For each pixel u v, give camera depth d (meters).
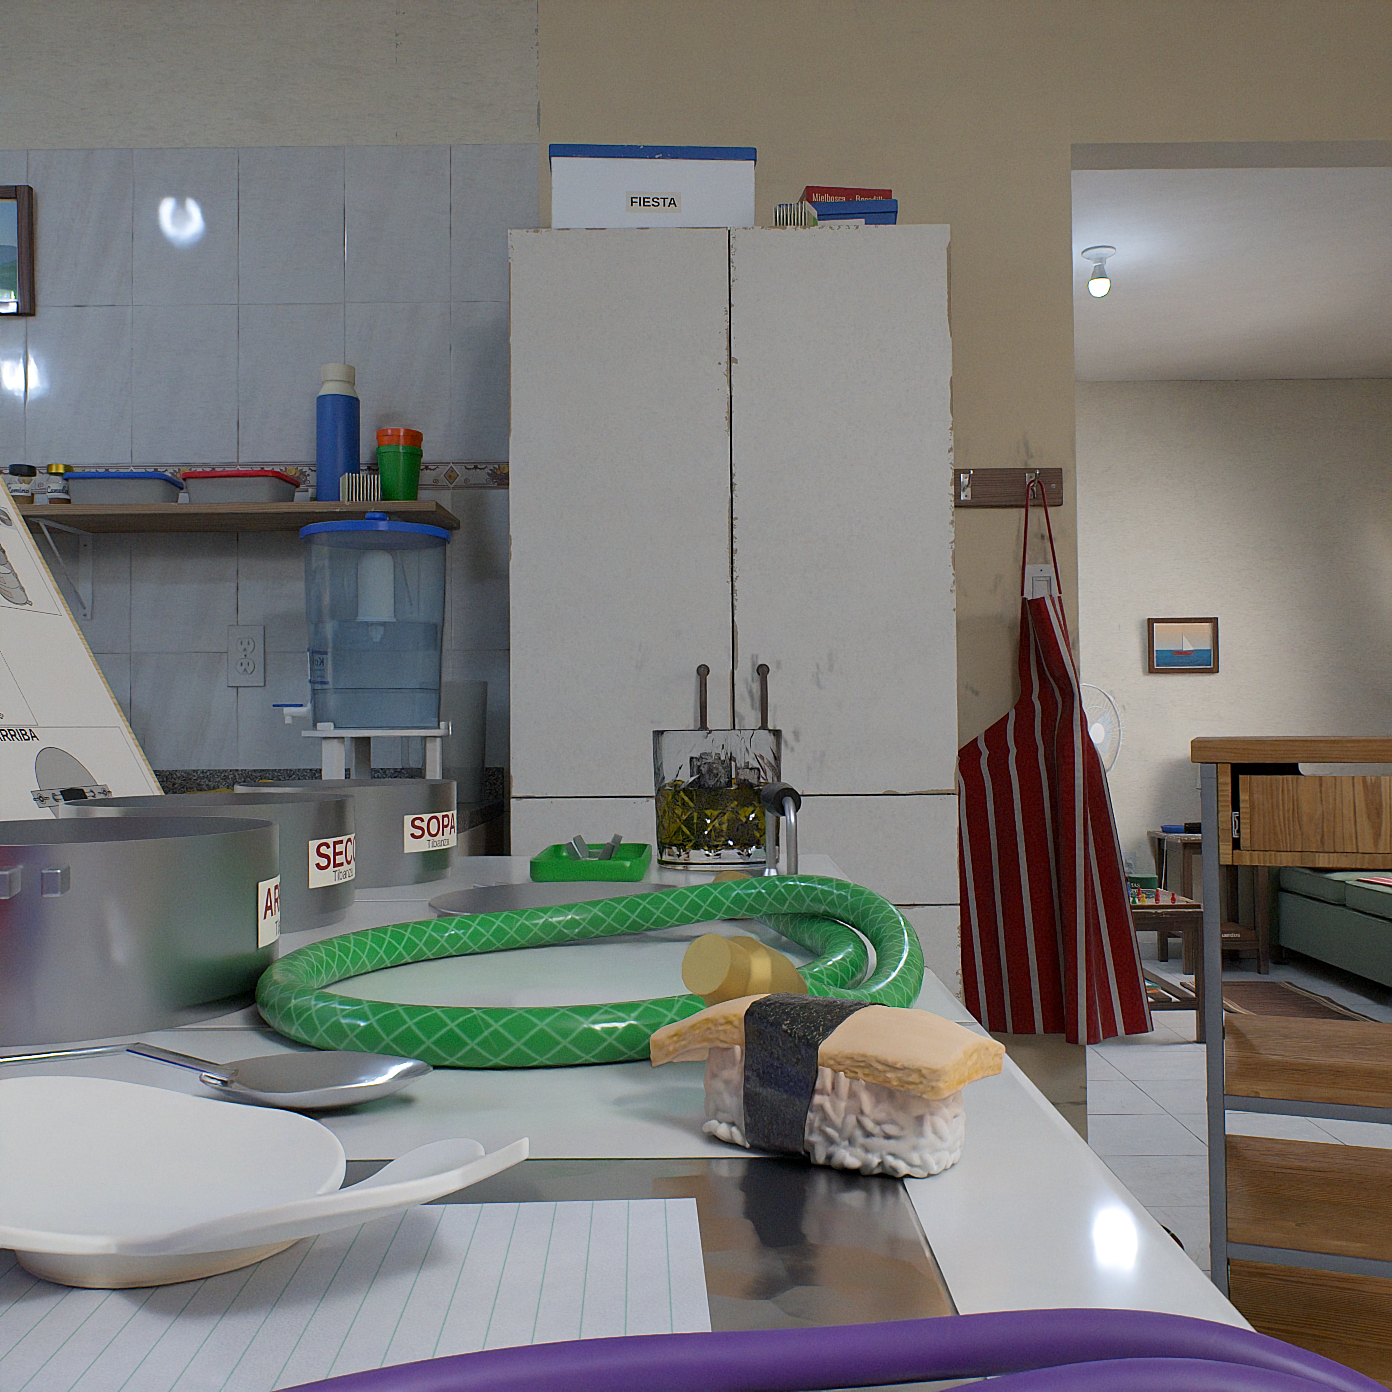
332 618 2.492
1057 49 2.516
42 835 0.517
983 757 2.462
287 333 2.509
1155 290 4.604
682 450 2.093
